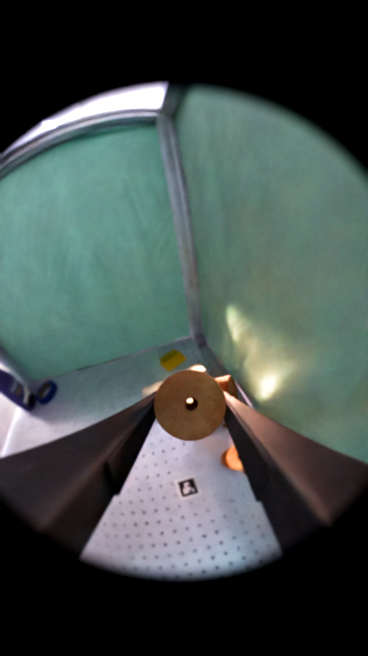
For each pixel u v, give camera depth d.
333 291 0.076
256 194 0.108
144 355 0.510
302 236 0.088
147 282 0.390
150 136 0.140
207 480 0.175
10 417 0.355
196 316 0.473
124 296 0.395
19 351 0.344
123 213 0.261
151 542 0.072
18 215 0.143
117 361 0.503
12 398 0.250
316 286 0.093
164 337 0.522
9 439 0.194
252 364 0.261
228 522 0.096
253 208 0.125
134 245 0.319
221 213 0.190
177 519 0.114
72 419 0.306
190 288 0.398
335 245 0.059
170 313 0.478
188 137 0.122
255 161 0.076
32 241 0.203
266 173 0.078
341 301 0.071
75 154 0.116
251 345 0.250
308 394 0.126
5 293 0.228
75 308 0.357
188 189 0.233
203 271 0.353
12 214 0.131
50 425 0.279
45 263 0.252
